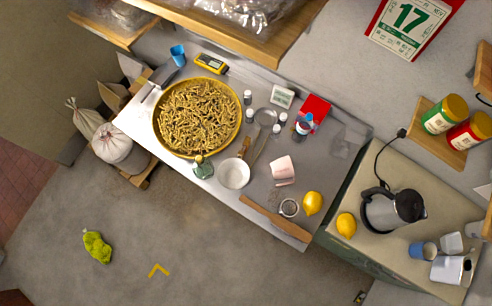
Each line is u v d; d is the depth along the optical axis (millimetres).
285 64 1025
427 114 655
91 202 1820
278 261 1696
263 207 980
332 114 1096
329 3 661
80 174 1894
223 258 1703
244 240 1745
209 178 1018
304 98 1122
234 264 1689
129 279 1638
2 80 1064
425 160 968
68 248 1694
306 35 822
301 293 1619
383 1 554
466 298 820
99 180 1880
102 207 1809
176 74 1186
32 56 1161
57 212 1785
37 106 1359
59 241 1709
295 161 1043
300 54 921
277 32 537
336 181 1014
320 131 1088
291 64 1002
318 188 1005
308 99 999
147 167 1787
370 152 1035
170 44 1446
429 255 834
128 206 1816
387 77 759
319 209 924
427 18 497
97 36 1497
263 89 1157
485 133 541
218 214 1806
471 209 944
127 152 1441
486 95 416
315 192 939
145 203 1826
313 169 1031
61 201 1816
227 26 543
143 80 1536
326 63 881
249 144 1042
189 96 1113
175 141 1046
